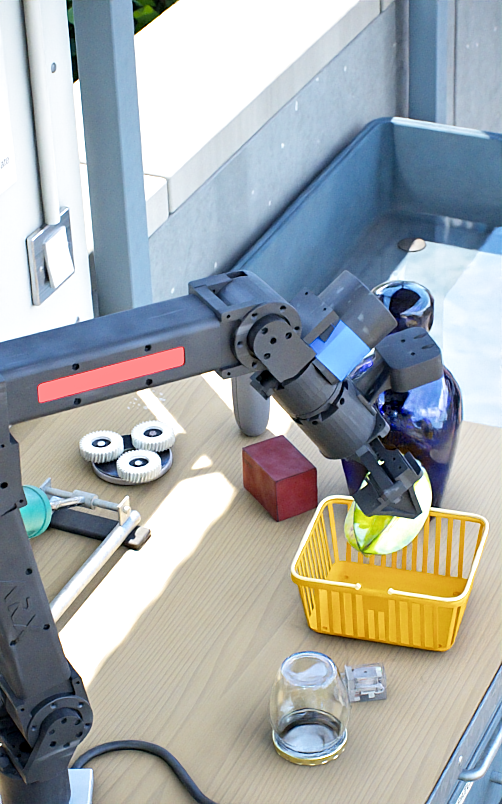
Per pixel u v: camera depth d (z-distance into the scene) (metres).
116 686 1.898
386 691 1.877
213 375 2.358
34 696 1.656
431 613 1.966
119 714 1.865
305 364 1.604
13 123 2.149
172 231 2.640
